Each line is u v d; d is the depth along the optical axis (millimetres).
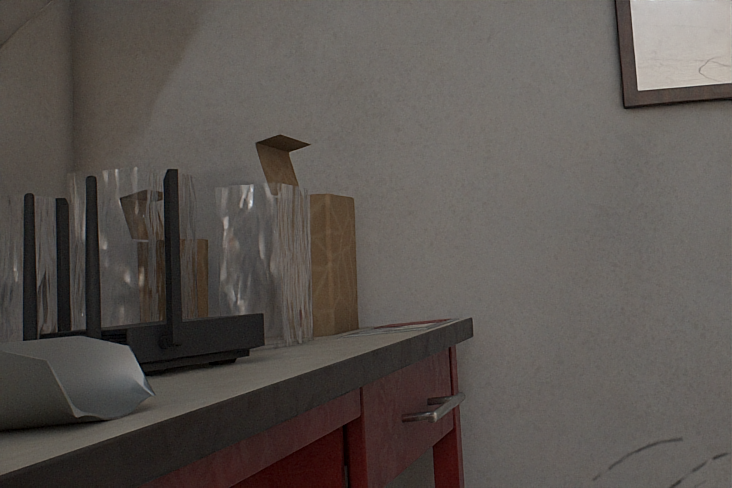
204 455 580
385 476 1028
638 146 1553
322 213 1321
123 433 498
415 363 1194
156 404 622
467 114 1547
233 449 670
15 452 463
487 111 1549
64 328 992
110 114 1520
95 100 1522
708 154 1557
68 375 603
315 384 774
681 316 1521
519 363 1500
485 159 1539
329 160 1527
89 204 861
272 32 1549
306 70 1544
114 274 1489
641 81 1552
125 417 566
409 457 1129
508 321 1508
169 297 861
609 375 1504
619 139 1553
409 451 1131
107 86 1526
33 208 947
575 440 1489
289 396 718
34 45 1434
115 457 486
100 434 500
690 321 1521
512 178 1537
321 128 1533
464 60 1558
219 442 600
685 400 1505
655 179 1548
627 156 1550
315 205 1322
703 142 1559
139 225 1372
